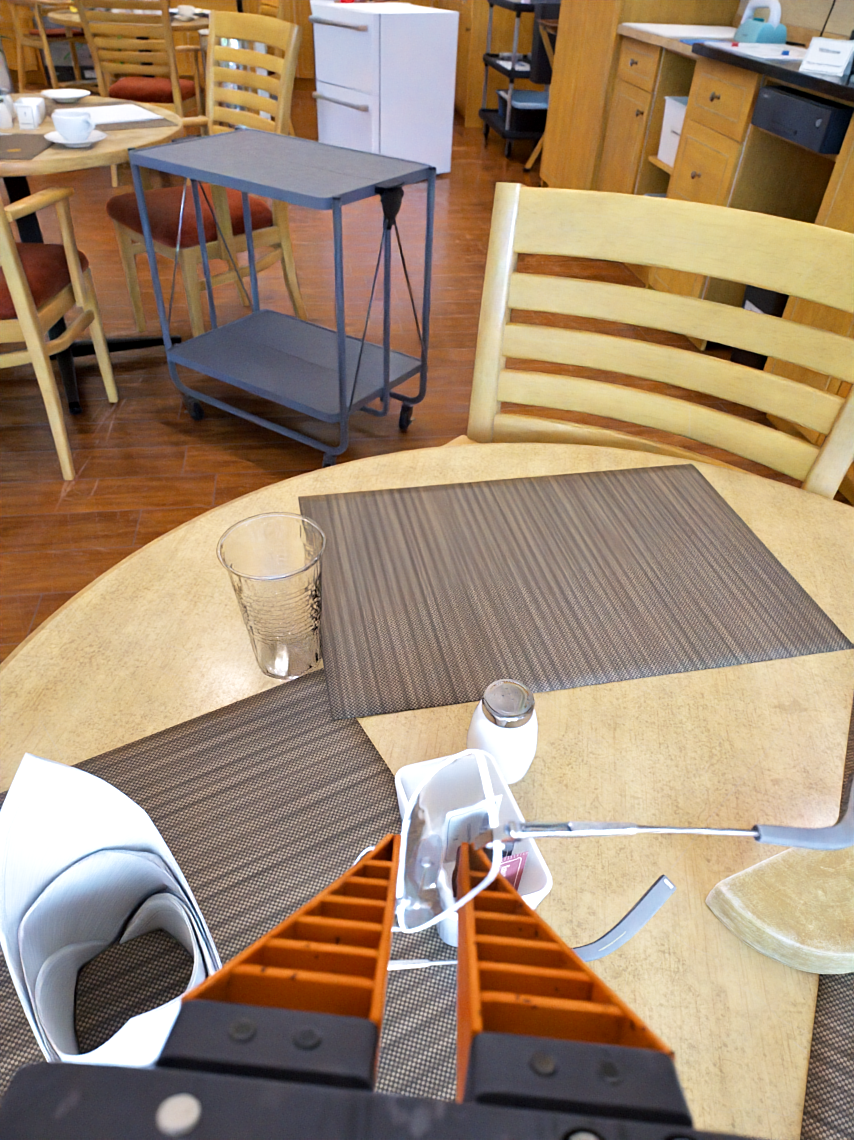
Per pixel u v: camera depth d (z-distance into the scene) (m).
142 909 0.428
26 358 1.904
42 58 6.686
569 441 0.990
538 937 0.170
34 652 0.612
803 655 0.642
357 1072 0.123
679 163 2.828
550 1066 0.126
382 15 4.058
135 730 0.557
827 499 0.828
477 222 4.078
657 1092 0.124
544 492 0.815
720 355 2.870
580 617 0.666
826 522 0.794
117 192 4.255
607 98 3.520
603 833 0.174
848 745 0.570
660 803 0.526
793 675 0.624
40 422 2.300
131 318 2.923
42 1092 0.109
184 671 0.602
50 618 0.643
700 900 0.474
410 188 4.565
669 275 2.959
